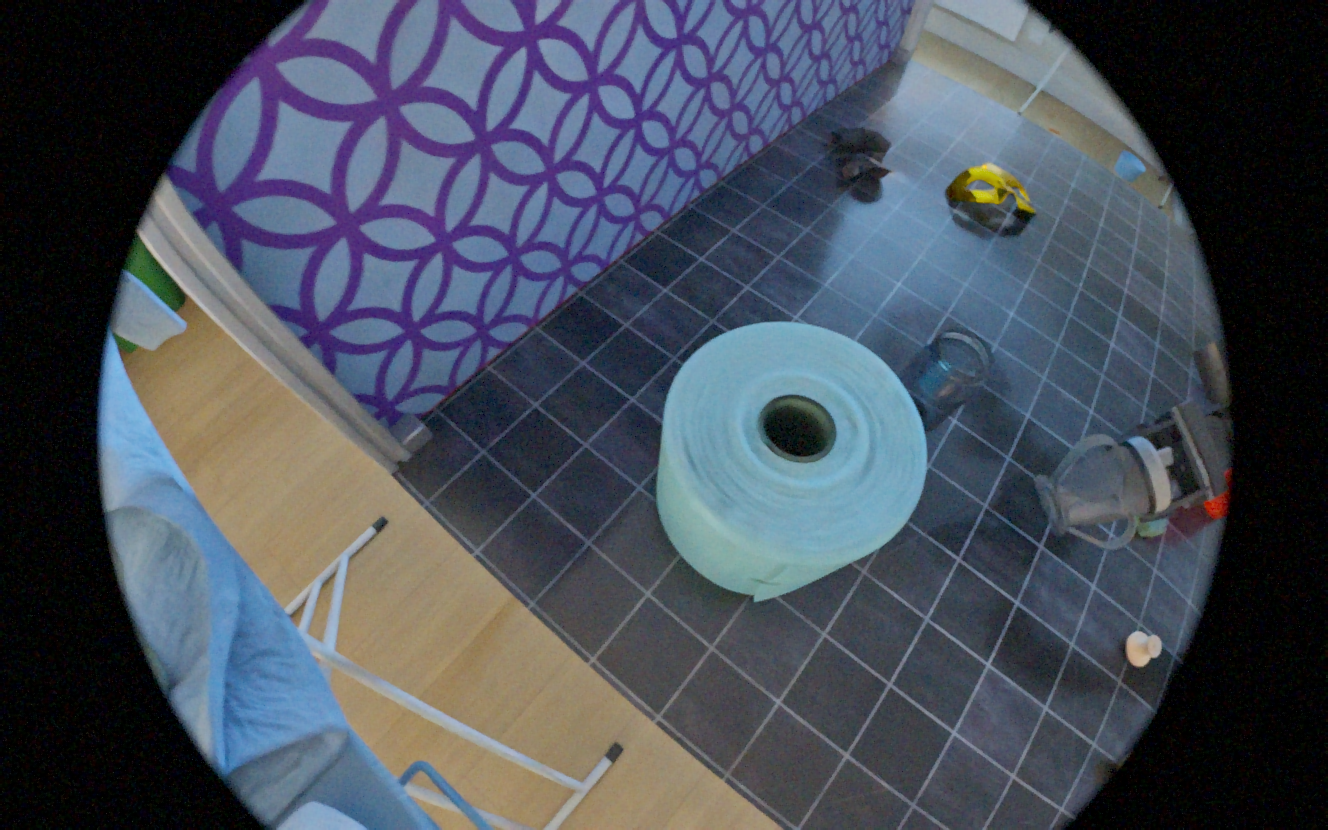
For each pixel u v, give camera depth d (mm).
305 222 299
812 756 403
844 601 464
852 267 664
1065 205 780
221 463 1216
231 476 1202
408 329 436
